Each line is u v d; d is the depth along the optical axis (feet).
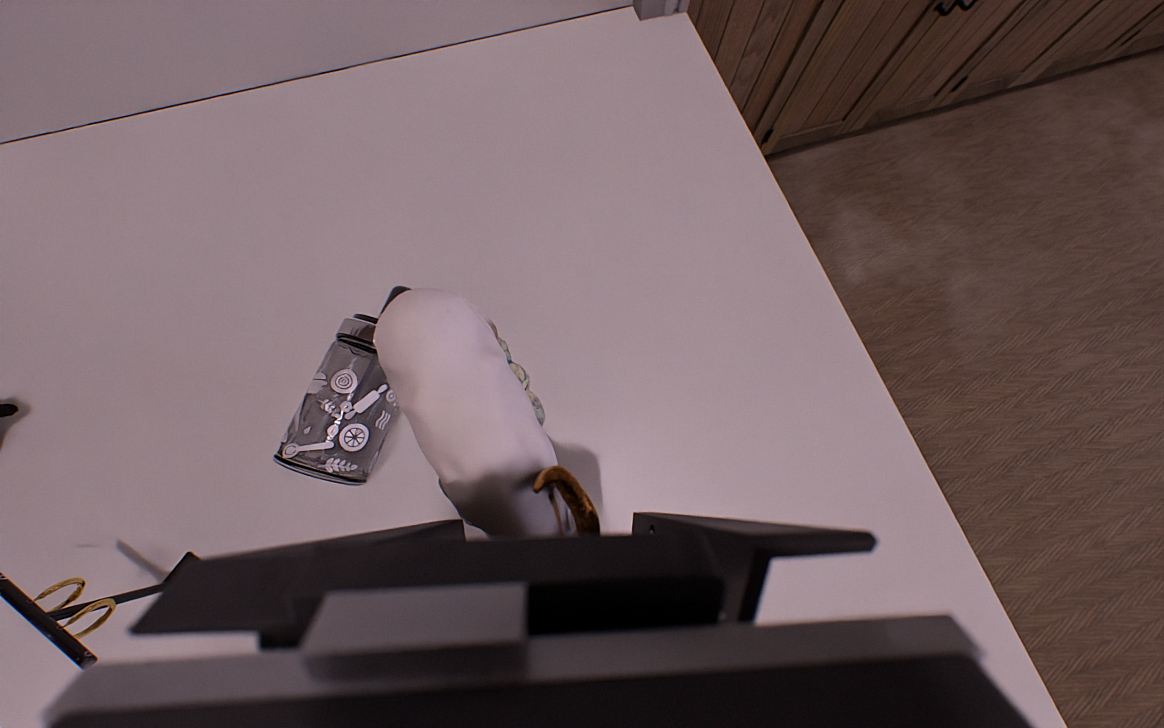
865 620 0.173
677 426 1.212
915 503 1.163
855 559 1.120
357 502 1.141
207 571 0.187
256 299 1.303
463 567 0.173
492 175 1.444
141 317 1.280
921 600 1.095
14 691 1.010
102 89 1.396
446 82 1.556
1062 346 4.365
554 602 0.172
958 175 4.950
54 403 1.204
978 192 4.887
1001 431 4.106
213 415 1.201
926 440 4.070
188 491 1.142
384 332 0.424
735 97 3.683
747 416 1.223
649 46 1.621
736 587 0.225
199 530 1.116
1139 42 4.933
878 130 5.119
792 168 4.942
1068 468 4.016
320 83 1.546
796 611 1.083
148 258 1.336
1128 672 3.548
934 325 4.410
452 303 0.441
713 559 0.182
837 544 0.207
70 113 1.431
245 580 0.183
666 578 0.171
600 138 1.495
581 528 0.432
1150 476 4.007
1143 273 4.621
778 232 1.398
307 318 1.288
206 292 1.307
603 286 1.333
